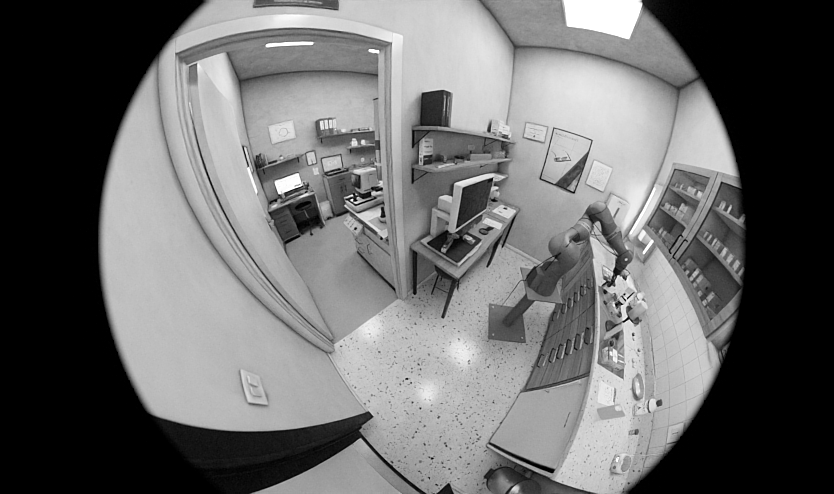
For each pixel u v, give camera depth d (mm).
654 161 507
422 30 447
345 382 946
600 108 751
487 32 652
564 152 1311
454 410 865
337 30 260
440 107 678
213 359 132
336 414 470
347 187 3011
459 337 1400
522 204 2032
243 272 461
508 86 1279
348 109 2423
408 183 1017
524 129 1522
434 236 1386
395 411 854
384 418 799
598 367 383
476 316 1579
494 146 1679
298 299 966
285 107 1607
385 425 753
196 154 181
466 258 1209
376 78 2364
